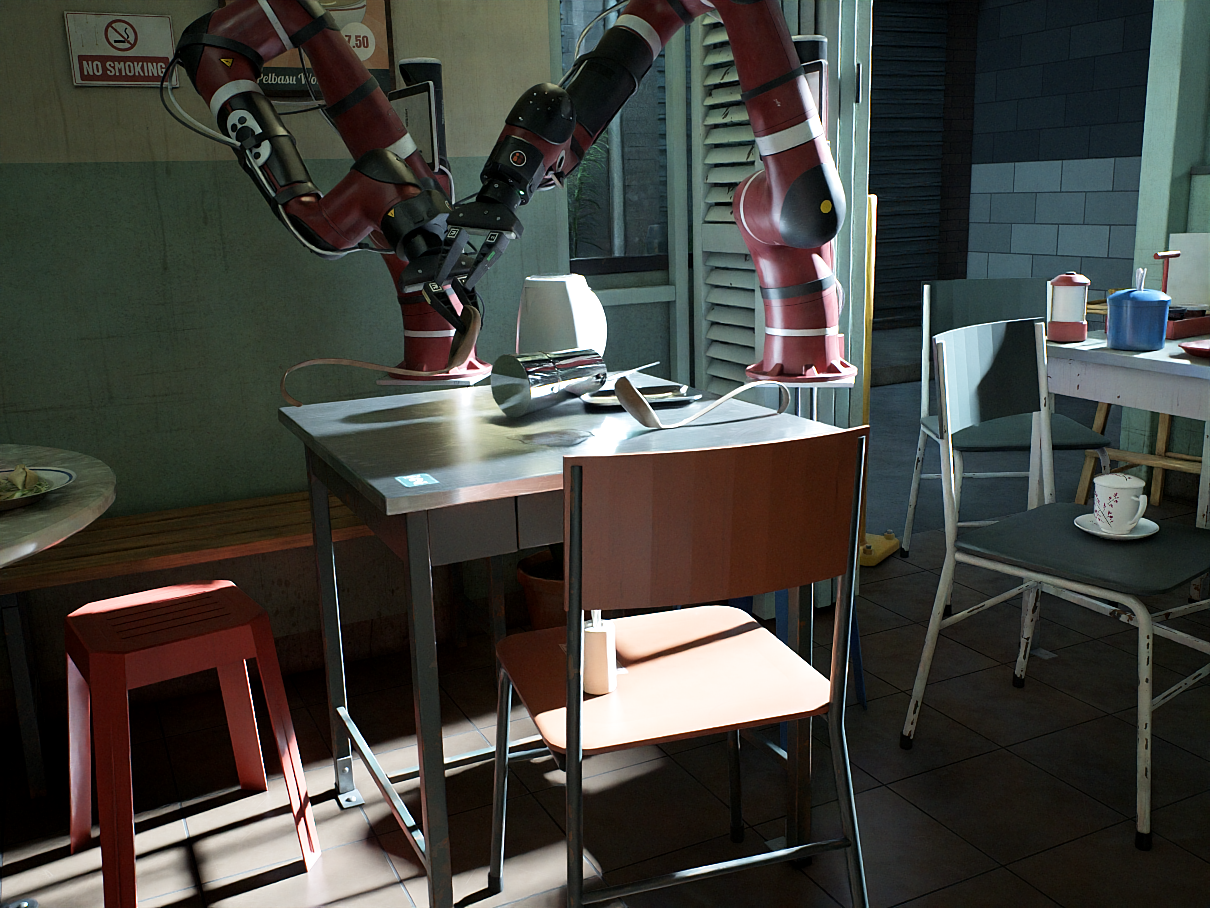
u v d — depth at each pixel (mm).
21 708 2167
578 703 1365
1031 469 2661
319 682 2693
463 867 1938
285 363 2598
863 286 2899
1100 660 2682
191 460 2548
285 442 2632
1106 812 2047
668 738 1432
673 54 2898
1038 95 7360
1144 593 1880
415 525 1487
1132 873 1868
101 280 2398
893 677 2623
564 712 1496
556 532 1587
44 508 1421
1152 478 3880
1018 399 2333
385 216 1677
